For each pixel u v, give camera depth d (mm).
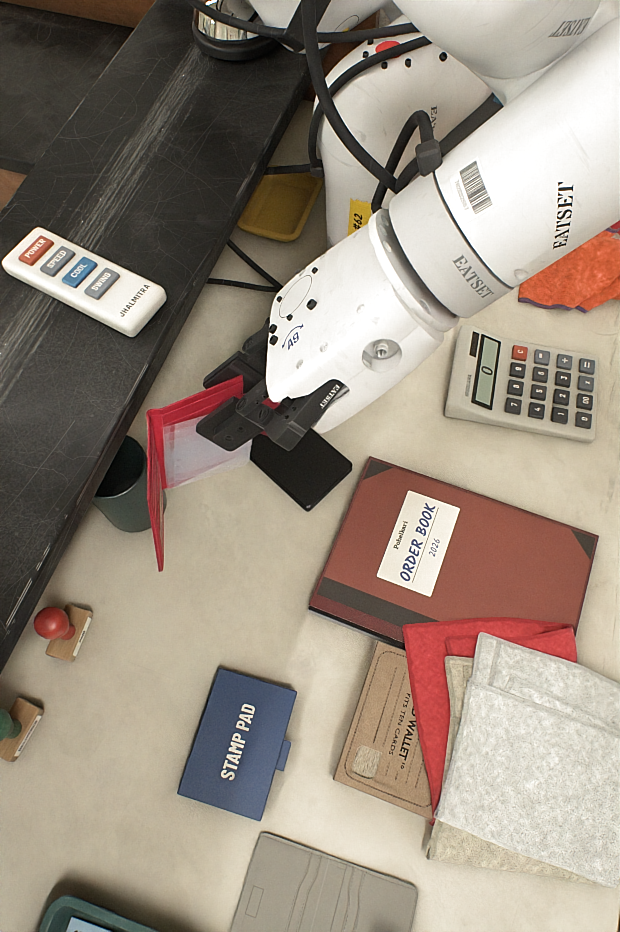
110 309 467
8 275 503
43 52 971
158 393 736
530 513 647
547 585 615
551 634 585
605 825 525
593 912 520
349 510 652
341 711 588
